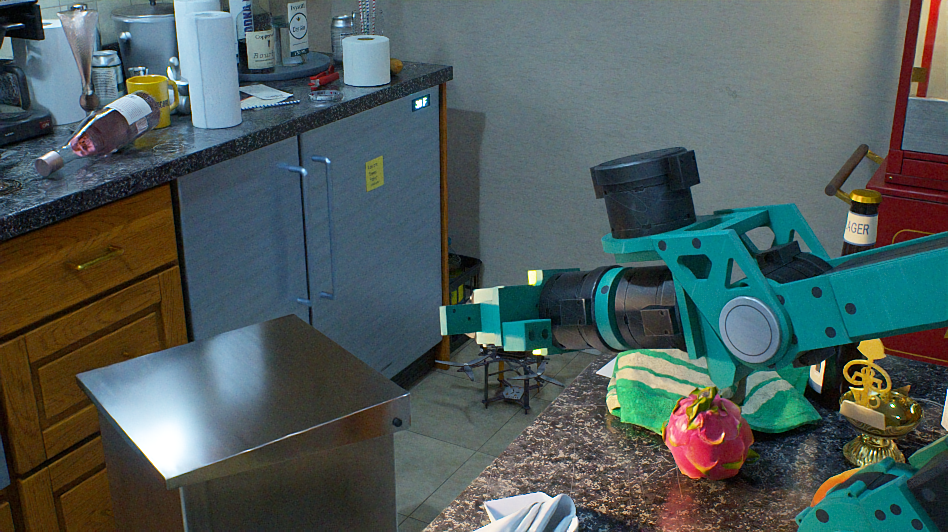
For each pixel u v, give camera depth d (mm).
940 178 2147
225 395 1530
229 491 1406
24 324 1757
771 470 981
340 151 2477
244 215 2209
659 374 1062
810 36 2632
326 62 2828
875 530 594
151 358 1641
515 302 737
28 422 1801
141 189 1907
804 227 657
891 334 561
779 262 641
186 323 2144
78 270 1838
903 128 2160
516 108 3111
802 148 2734
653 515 915
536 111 3082
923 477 568
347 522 1553
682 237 639
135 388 1549
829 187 2259
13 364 1752
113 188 1848
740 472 978
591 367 1177
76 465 1915
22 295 1743
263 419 1465
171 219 2017
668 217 674
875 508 591
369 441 1532
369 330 2732
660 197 671
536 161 3137
